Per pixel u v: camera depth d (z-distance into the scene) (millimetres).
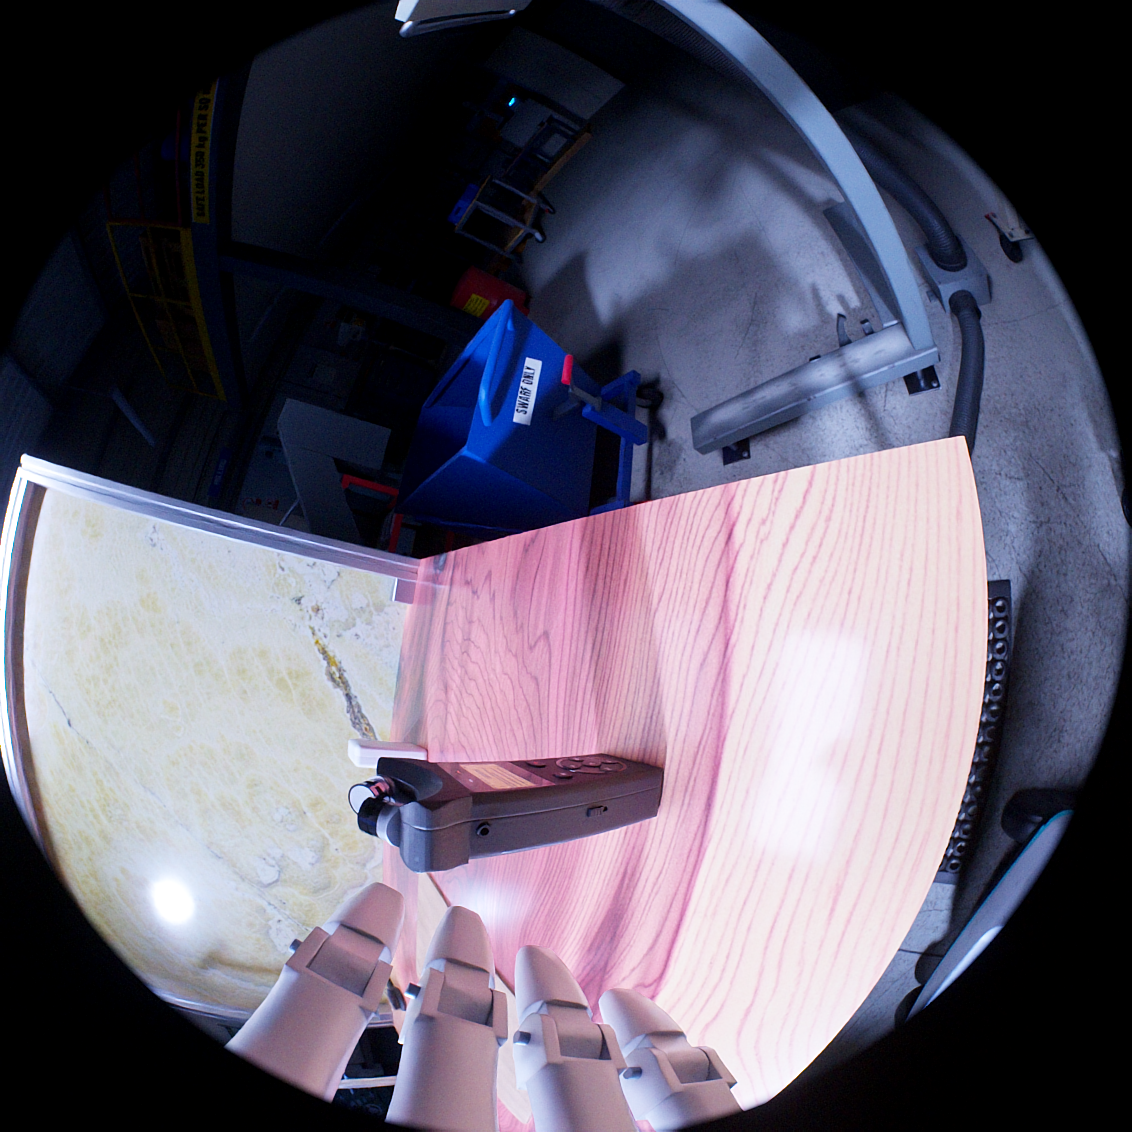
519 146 4710
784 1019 67
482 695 370
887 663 110
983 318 386
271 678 529
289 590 563
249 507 2298
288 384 4609
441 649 489
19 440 1537
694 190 1333
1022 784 240
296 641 562
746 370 1021
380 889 62
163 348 2660
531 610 330
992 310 357
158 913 266
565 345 2063
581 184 2721
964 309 399
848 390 635
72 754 260
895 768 94
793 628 150
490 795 130
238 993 286
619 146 2264
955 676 85
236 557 513
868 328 554
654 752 194
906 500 114
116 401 1974
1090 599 197
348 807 568
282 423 928
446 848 110
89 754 288
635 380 1223
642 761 199
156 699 401
